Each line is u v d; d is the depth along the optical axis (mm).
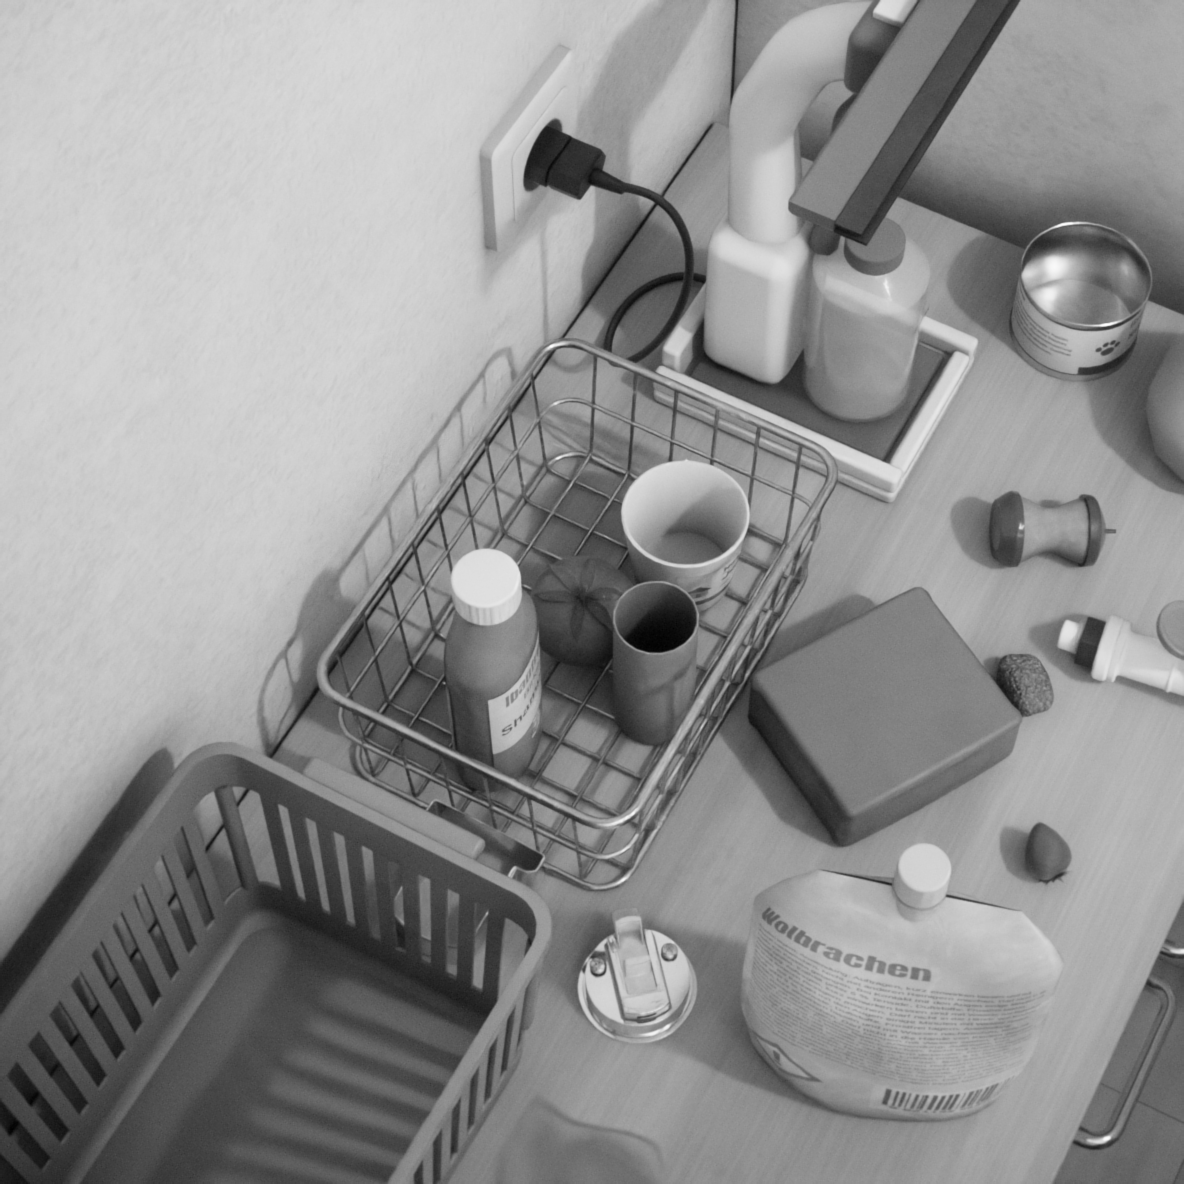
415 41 1128
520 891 1129
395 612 1310
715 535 1395
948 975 1098
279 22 1002
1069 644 1358
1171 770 1340
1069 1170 2107
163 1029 1235
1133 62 1406
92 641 1079
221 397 1097
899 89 1157
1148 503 1433
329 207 1118
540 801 1211
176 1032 1239
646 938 1254
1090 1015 1262
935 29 1179
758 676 1313
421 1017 1249
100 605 1072
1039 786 1332
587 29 1318
